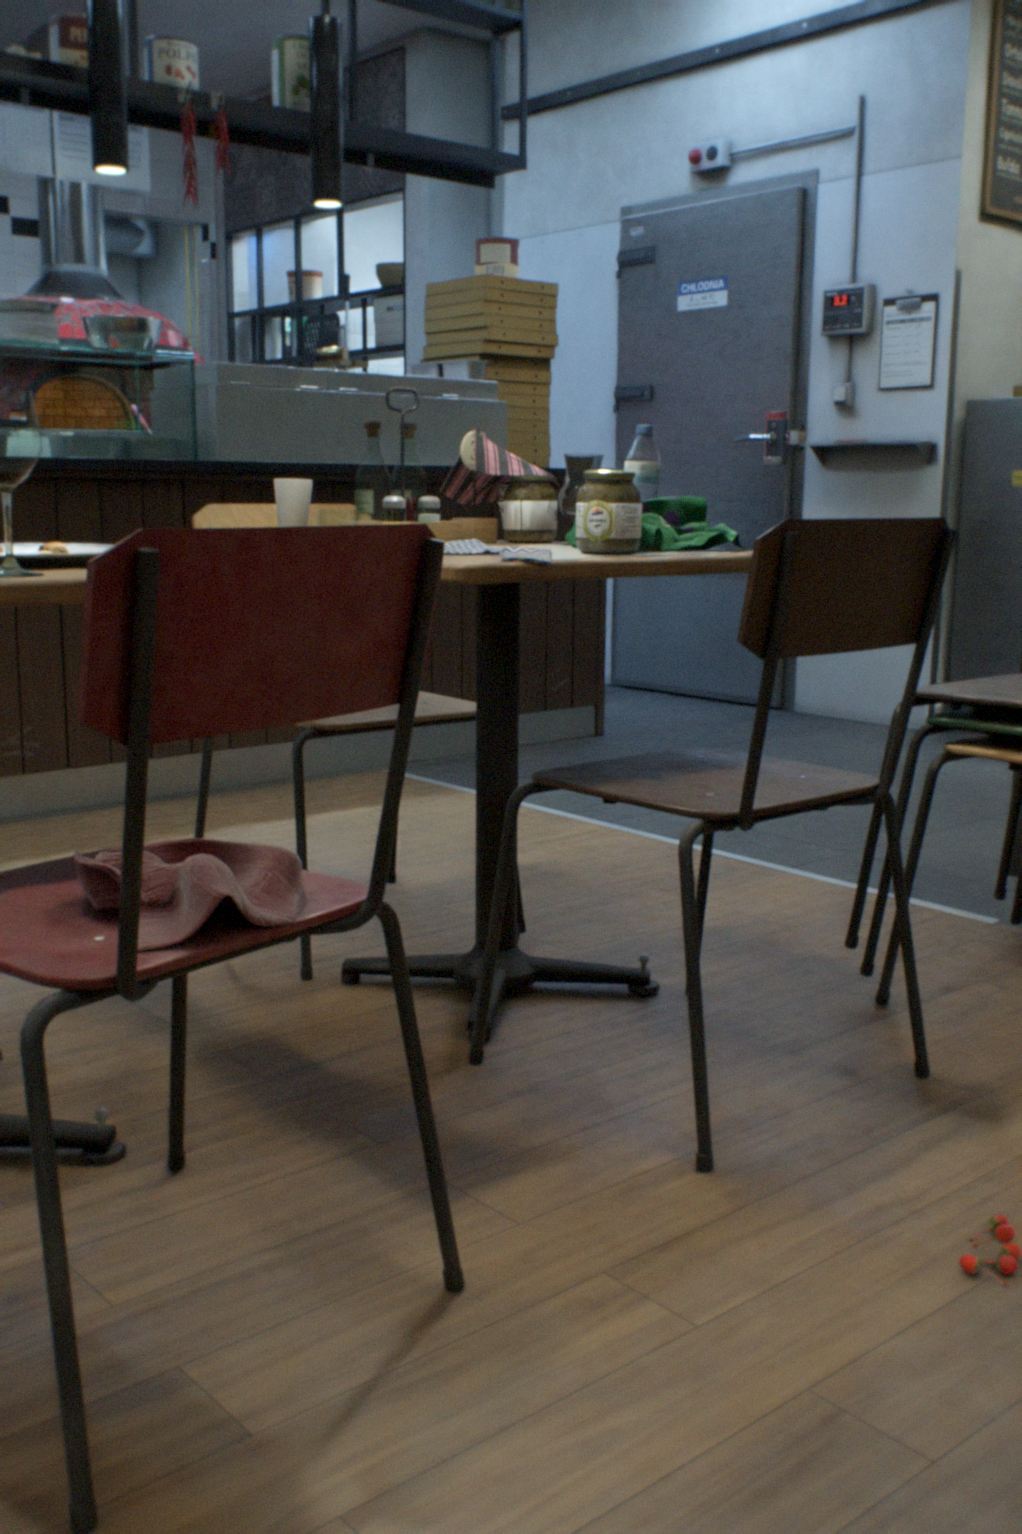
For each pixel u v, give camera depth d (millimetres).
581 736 5134
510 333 4999
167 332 6556
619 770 2139
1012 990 2548
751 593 1750
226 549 1163
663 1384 1416
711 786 2029
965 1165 1883
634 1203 1776
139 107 4365
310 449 4397
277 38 4555
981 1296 1575
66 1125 1886
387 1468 1292
